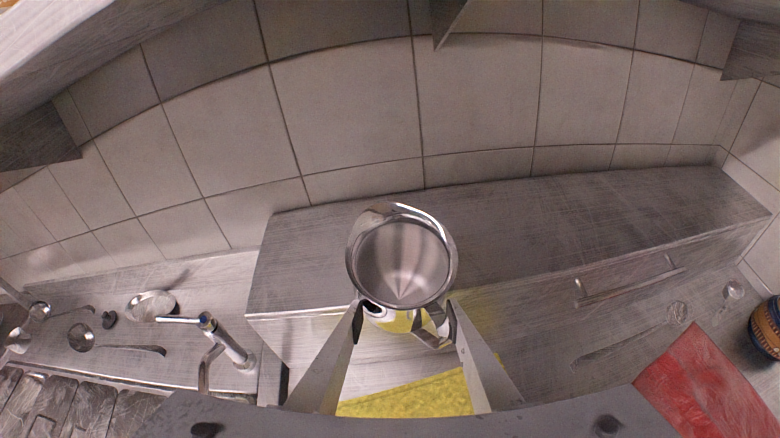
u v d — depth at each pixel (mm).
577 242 398
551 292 398
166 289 650
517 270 380
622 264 379
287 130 460
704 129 472
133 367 494
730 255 447
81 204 474
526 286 380
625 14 327
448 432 61
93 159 414
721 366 332
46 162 314
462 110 461
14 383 421
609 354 430
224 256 590
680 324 411
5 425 353
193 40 329
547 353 461
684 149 514
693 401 300
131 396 437
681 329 417
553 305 432
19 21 73
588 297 355
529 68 412
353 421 66
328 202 562
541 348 470
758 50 276
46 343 532
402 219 203
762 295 408
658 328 429
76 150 385
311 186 536
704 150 515
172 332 563
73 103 330
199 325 403
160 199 508
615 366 412
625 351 425
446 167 533
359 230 194
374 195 561
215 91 393
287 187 531
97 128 376
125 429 382
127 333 562
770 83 319
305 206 563
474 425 62
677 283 474
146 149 431
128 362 503
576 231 413
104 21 109
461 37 379
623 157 532
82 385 441
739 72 329
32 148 283
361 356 476
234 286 646
